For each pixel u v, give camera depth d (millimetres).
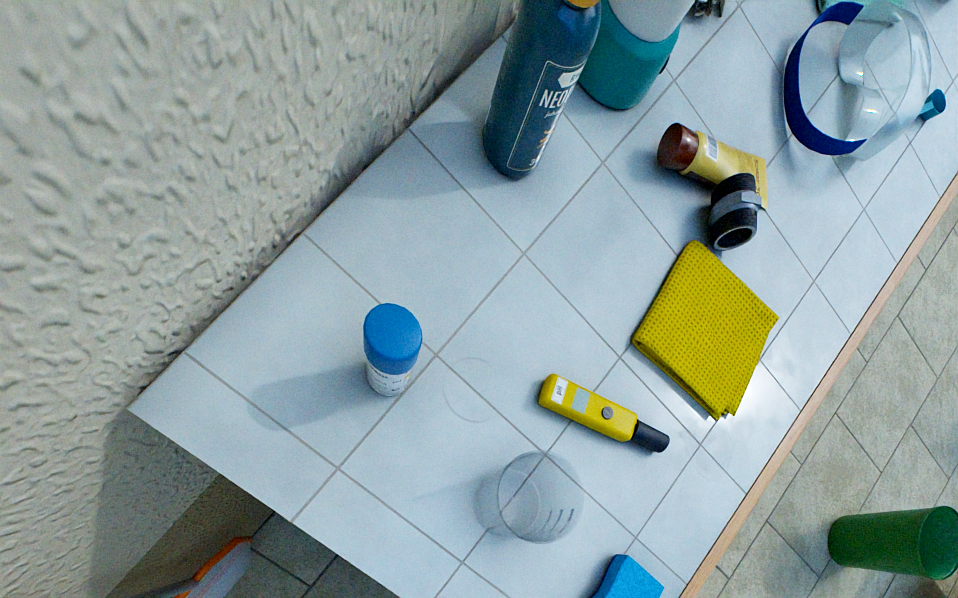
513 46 339
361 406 407
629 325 497
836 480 1866
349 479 407
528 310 456
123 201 245
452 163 423
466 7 379
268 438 383
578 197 468
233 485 743
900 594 2046
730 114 528
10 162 191
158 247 285
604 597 475
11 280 224
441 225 423
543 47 323
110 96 205
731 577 1702
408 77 379
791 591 1811
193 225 297
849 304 611
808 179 574
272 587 1173
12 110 180
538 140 399
